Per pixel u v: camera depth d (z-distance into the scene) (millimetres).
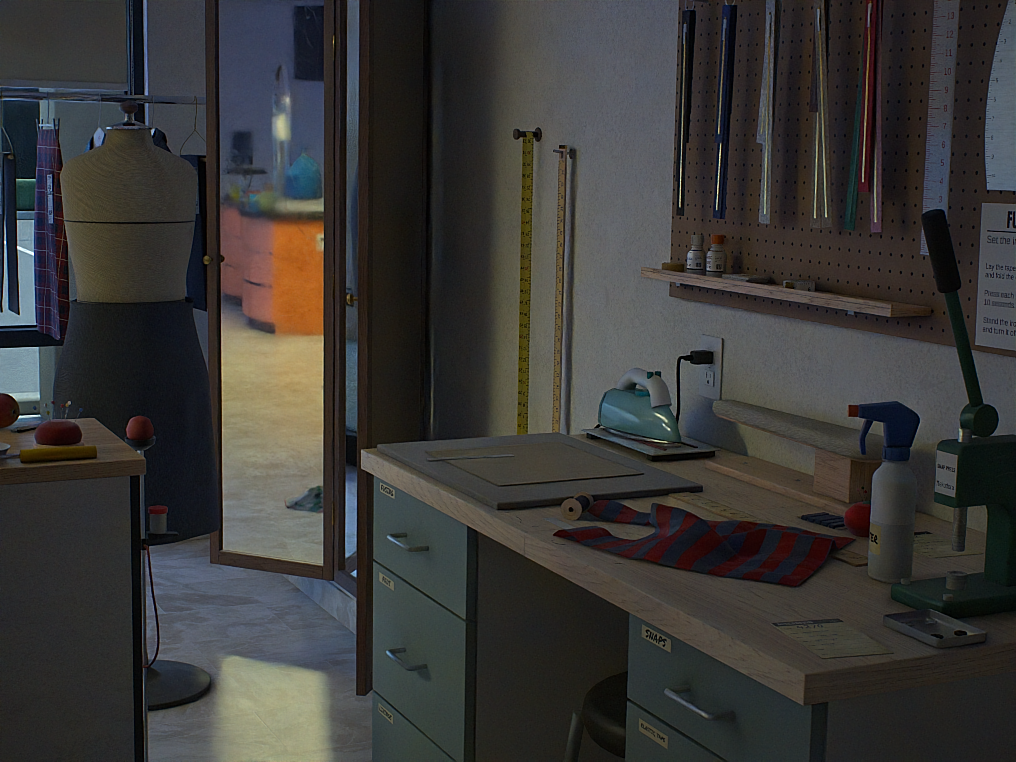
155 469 4035
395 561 2769
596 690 2441
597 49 3282
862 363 2552
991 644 1779
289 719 4036
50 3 5361
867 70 2398
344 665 4460
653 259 3120
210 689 4245
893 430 2014
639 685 2021
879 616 1878
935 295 2353
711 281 2756
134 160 3975
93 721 2900
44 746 2868
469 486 2492
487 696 2541
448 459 2689
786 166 2671
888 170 2436
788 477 2596
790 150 2659
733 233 2822
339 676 4368
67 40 5401
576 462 2688
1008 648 1786
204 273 5193
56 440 2881
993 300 2244
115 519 2867
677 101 2969
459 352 3985
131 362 3987
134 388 3987
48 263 5217
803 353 2693
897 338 2472
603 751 2650
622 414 2917
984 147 2247
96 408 3980
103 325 3978
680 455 2802
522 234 3565
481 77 3794
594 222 3327
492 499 2404
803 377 2696
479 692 2533
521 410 3625
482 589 2510
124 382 3980
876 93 2393
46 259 5228
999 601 1892
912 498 2014
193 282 5299
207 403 4146
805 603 1926
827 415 2641
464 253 3929
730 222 2829
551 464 2667
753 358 2827
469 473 2590
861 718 1721
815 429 2476
